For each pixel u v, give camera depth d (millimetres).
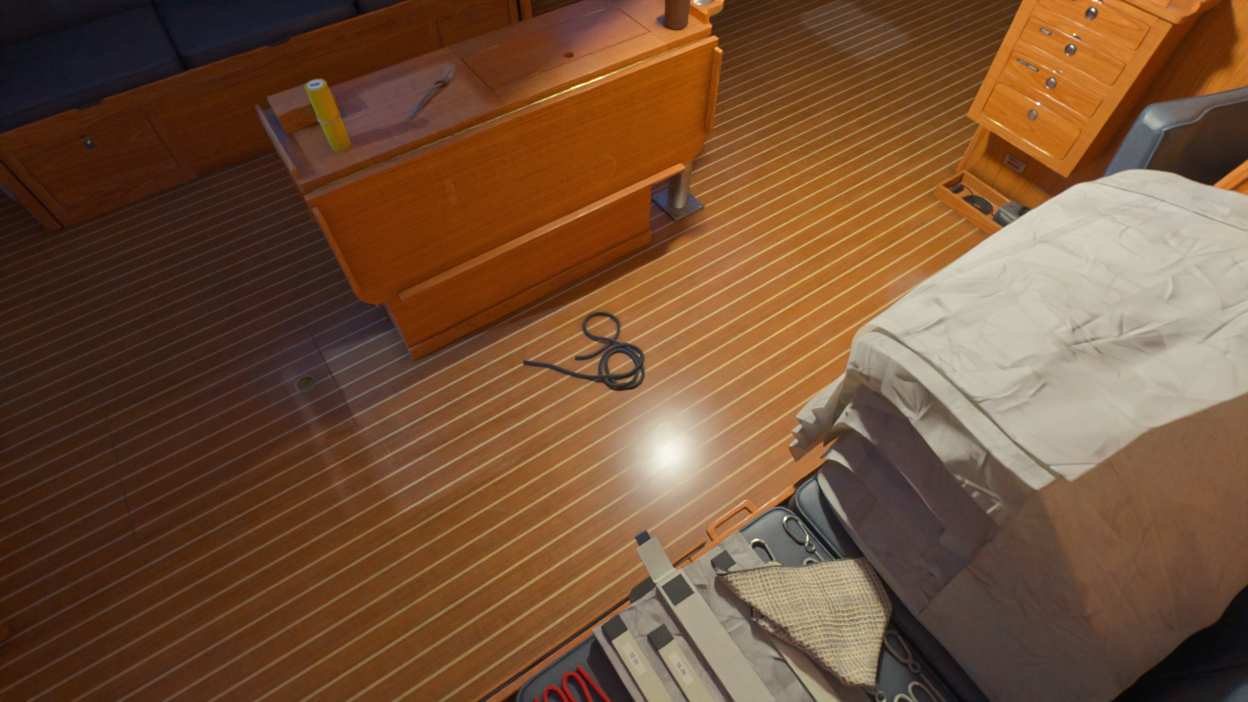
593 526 1623
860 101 2655
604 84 1513
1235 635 773
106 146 2159
